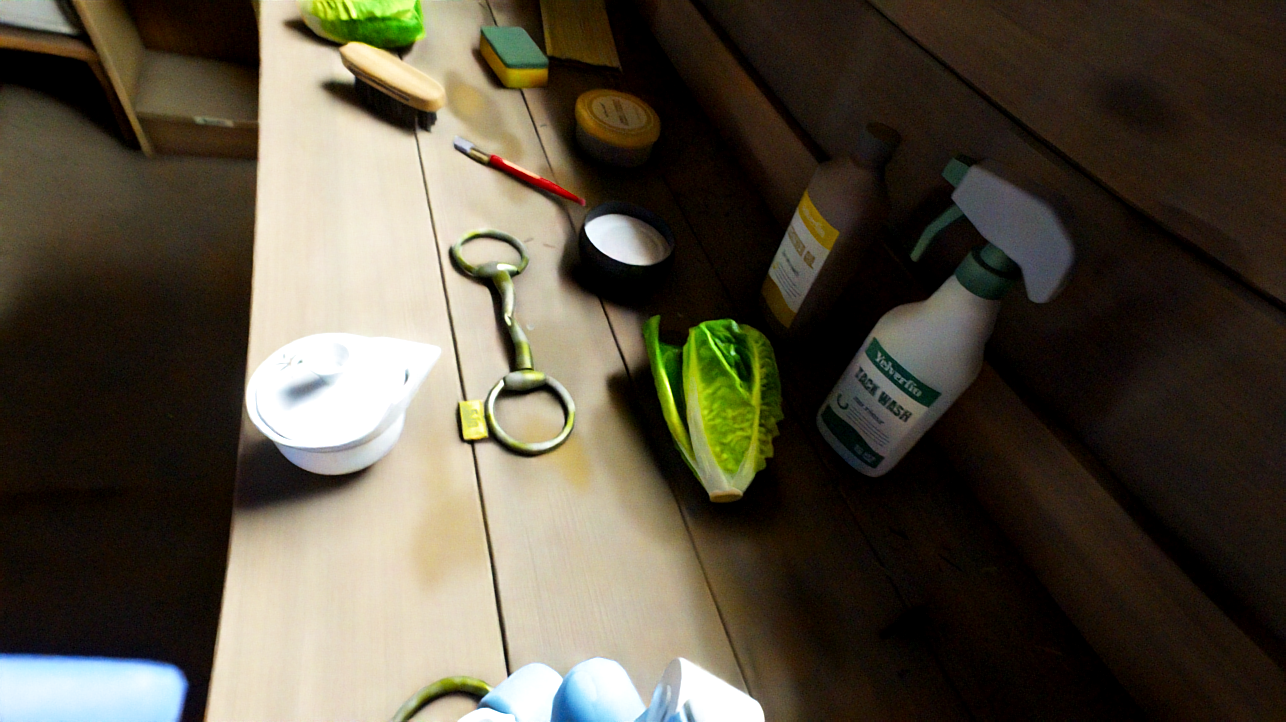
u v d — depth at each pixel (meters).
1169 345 0.432
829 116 0.701
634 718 0.139
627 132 0.741
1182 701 0.433
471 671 0.366
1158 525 0.445
